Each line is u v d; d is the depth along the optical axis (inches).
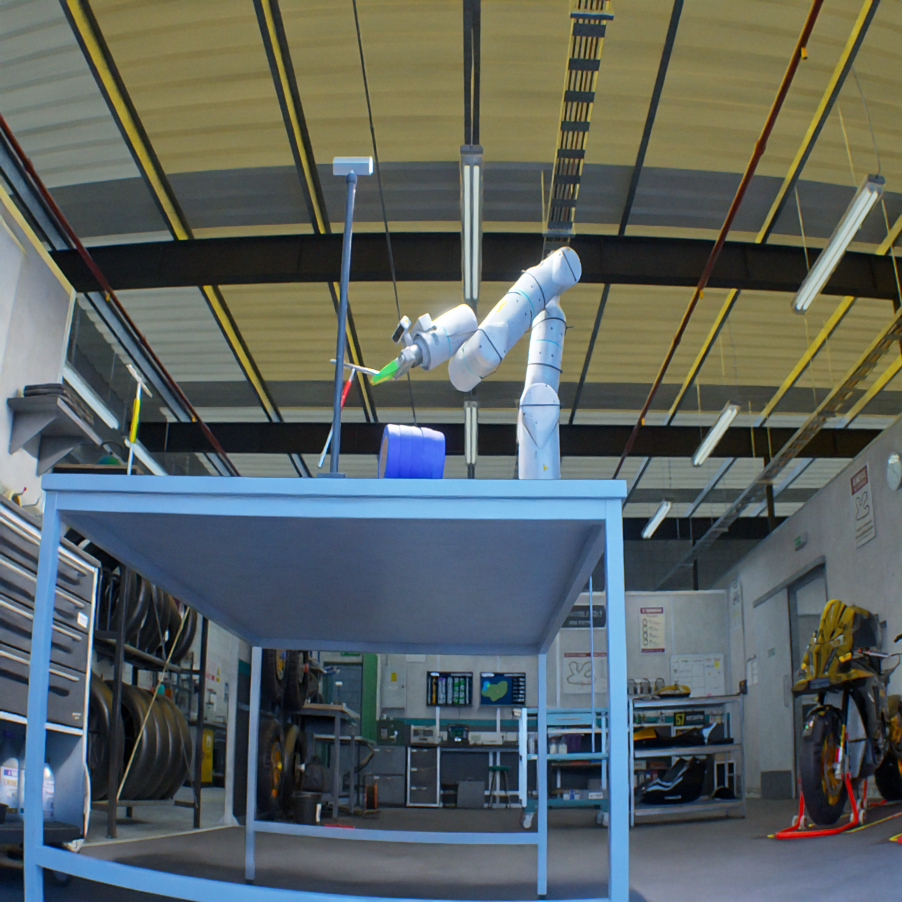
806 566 343.64
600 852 183.13
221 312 325.40
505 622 107.39
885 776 206.33
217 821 232.64
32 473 117.47
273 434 419.69
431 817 336.75
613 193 261.13
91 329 343.51
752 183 251.29
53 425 116.42
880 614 274.59
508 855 181.63
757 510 559.15
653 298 318.82
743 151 238.02
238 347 351.63
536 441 88.41
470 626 110.52
